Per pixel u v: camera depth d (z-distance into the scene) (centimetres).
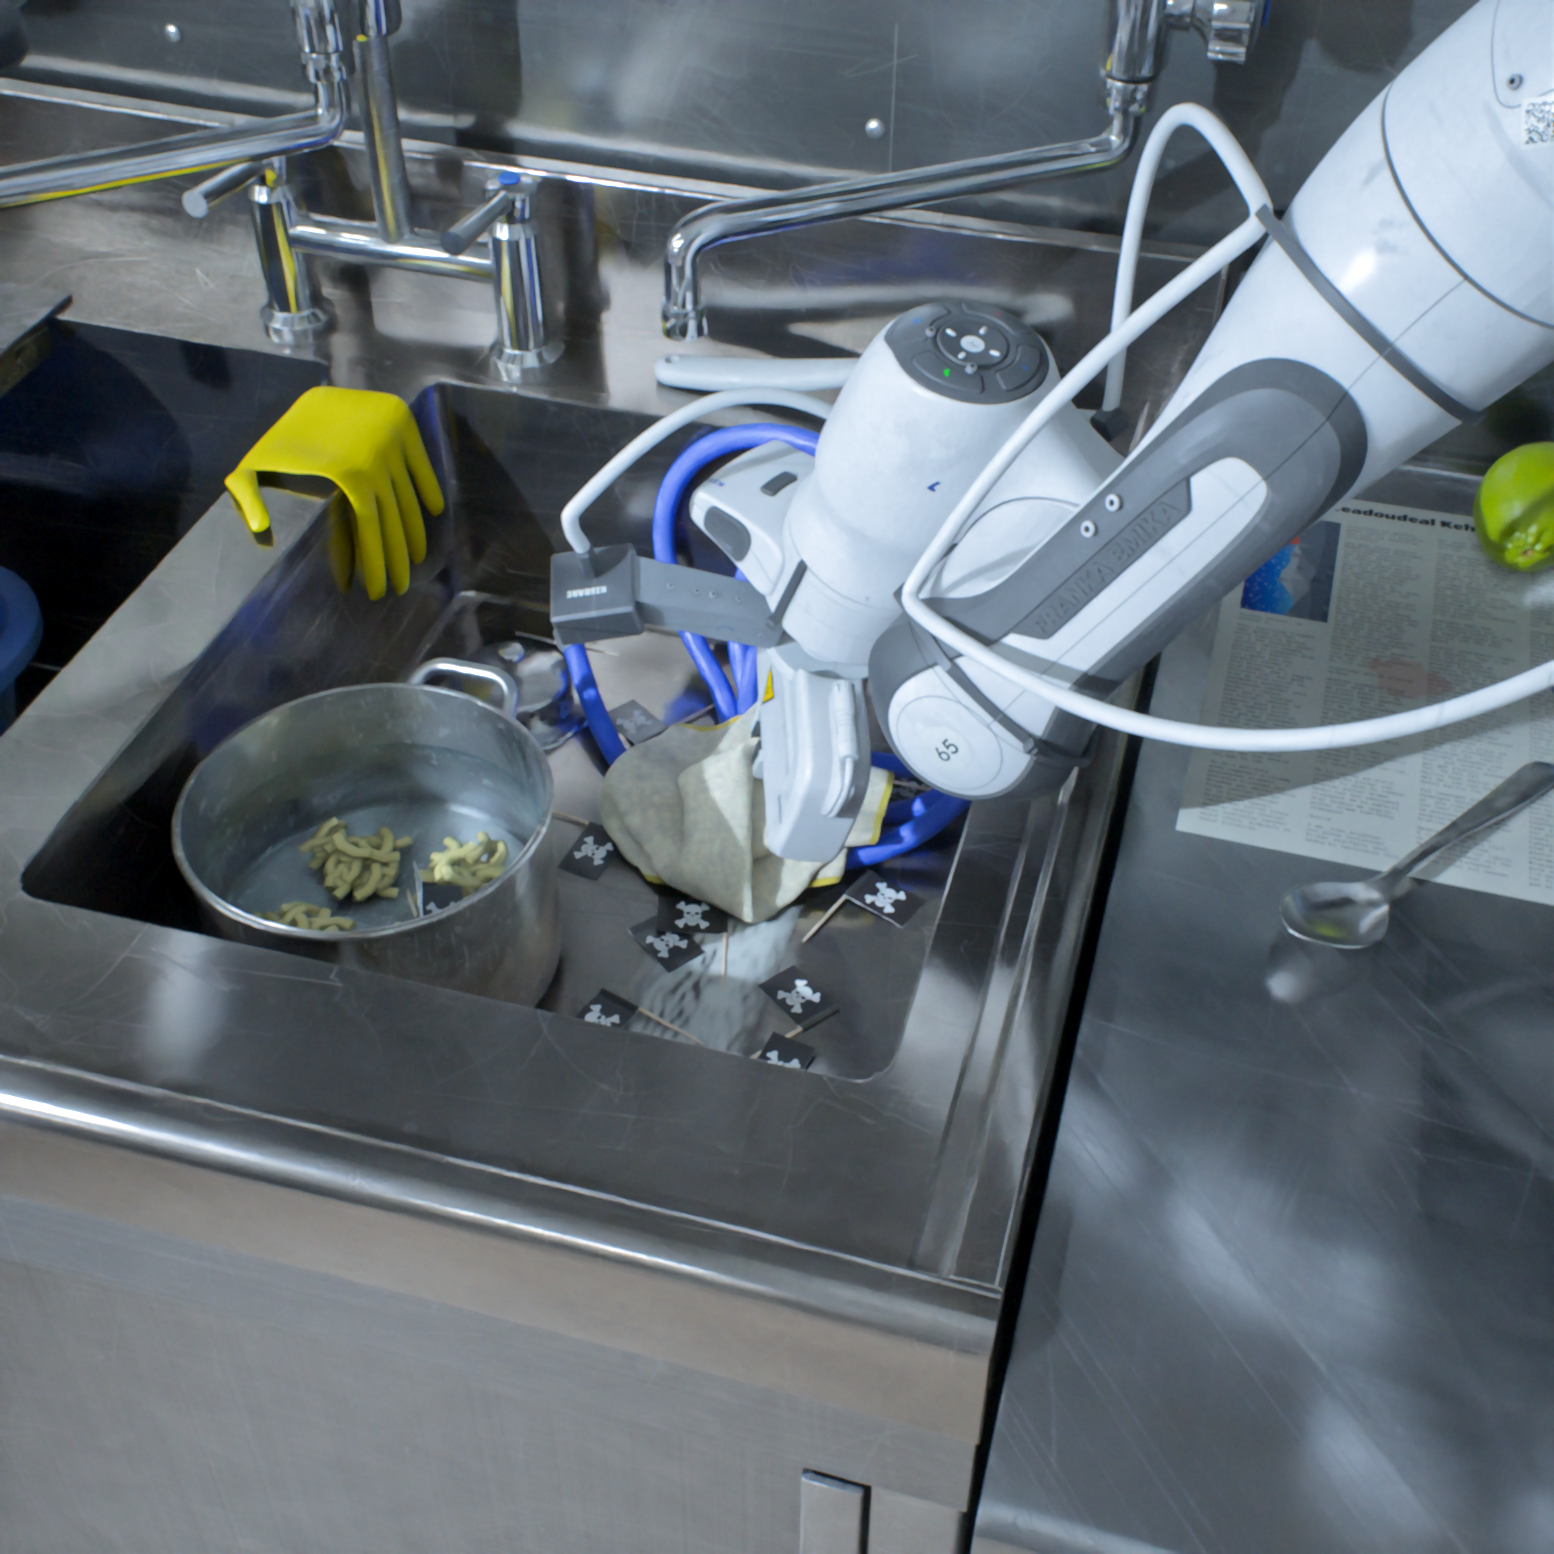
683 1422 77.6
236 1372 91.5
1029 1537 62.6
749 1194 72.5
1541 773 89.1
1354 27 100.1
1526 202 60.2
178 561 102.5
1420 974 80.5
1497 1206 71.9
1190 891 84.0
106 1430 99.7
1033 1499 63.2
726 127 113.2
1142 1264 69.8
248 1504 100.9
